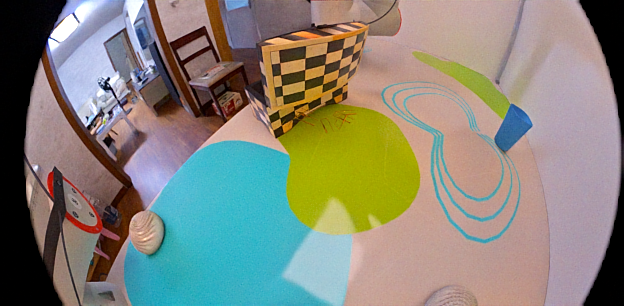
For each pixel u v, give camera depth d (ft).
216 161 0.945
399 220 0.699
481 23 1.360
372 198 0.775
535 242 0.452
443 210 0.704
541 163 0.725
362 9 1.178
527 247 0.459
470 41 1.664
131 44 8.272
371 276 0.563
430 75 1.611
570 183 0.339
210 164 0.932
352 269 0.586
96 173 2.203
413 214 0.710
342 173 0.868
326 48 0.650
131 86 11.974
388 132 1.041
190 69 4.349
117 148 4.789
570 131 0.374
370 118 1.128
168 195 0.792
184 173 0.893
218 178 0.868
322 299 0.517
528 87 0.971
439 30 1.845
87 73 4.665
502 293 0.370
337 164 0.903
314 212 0.745
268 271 0.585
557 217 0.400
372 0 1.110
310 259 0.618
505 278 0.413
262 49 0.535
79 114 4.865
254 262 0.606
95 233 0.244
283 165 0.911
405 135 1.022
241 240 0.663
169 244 0.612
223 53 5.875
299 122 1.124
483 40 1.516
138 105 7.370
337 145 0.986
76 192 0.235
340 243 0.656
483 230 0.603
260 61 0.604
